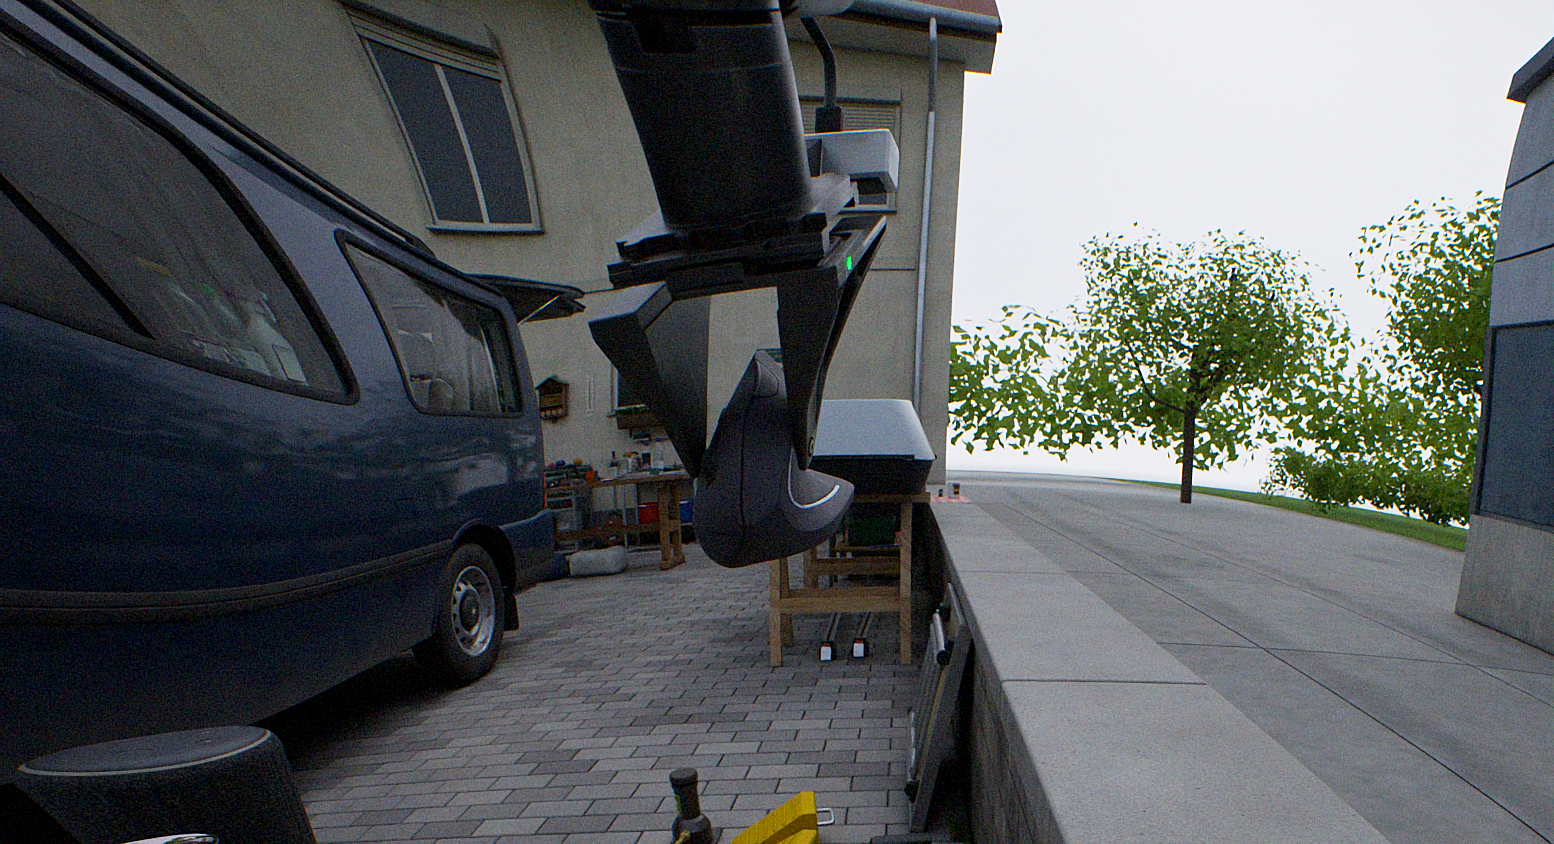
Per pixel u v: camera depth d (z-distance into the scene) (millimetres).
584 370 6713
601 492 7419
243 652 1513
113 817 303
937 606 3777
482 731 2344
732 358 7035
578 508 7439
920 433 2637
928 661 1979
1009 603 1511
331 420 1737
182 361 1400
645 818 1811
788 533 274
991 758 1340
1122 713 907
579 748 2214
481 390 2784
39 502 1192
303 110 5273
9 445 1175
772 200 203
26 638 1165
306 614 1713
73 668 1212
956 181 6456
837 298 218
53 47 1410
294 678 1708
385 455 1975
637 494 7487
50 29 1427
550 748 2207
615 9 163
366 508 1917
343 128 5330
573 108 5460
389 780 1952
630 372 231
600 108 5491
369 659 2090
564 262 6075
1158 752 797
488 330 2795
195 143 1570
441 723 2417
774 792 1990
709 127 175
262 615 1558
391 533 2072
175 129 1539
